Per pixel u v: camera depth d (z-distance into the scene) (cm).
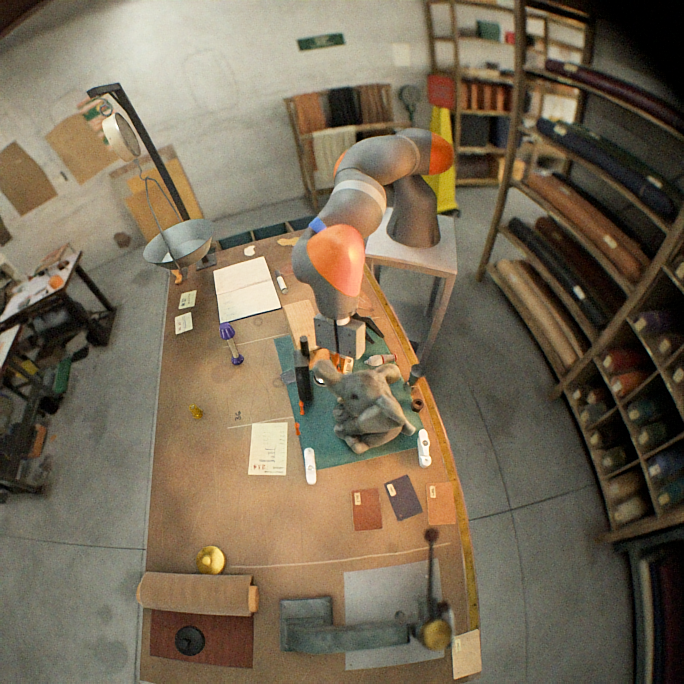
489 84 83.9
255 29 123.5
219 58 152.4
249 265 114.5
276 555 65.9
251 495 75.3
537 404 101.9
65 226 319.7
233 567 68.7
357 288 53.9
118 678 137.2
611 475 53.1
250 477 77.6
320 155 194.2
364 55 122.1
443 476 55.7
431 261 81.0
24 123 199.1
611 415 55.1
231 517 74.8
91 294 341.5
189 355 106.3
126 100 66.3
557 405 94.2
